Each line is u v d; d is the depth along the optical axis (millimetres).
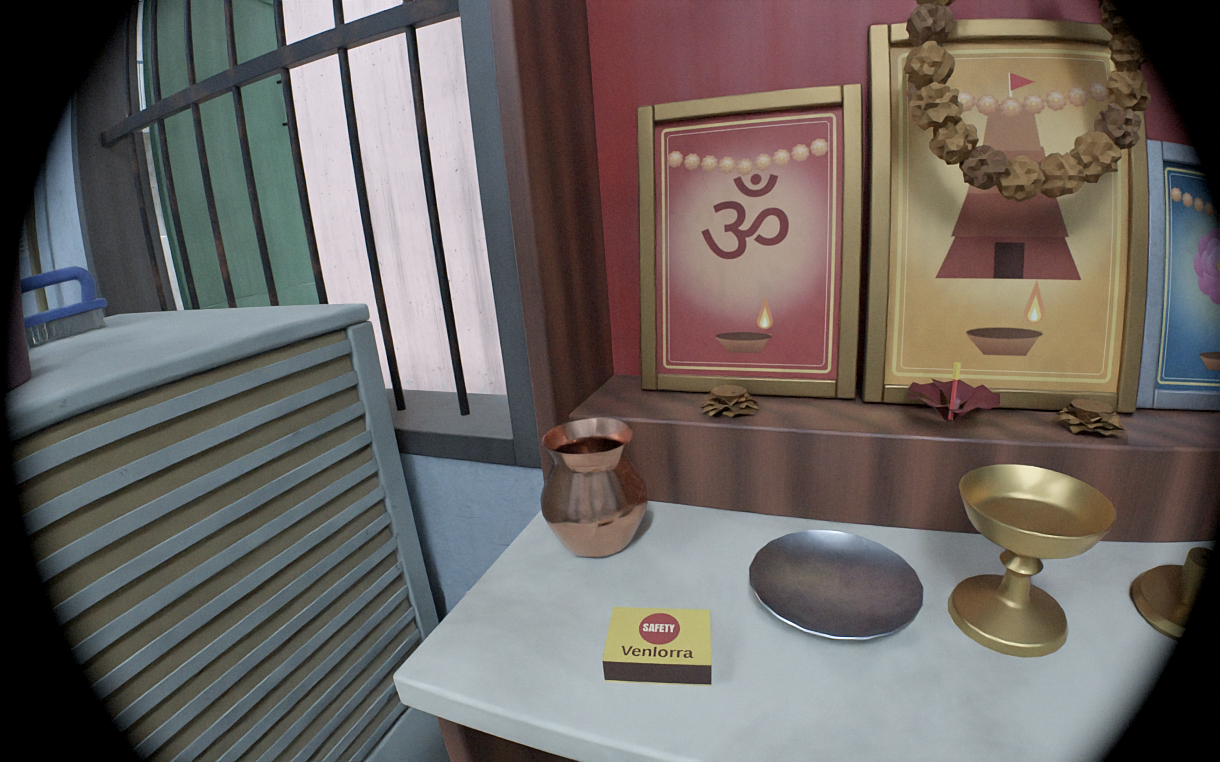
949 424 345
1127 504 297
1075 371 341
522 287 372
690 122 410
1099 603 261
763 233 405
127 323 608
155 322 582
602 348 481
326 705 509
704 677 246
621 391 459
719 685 247
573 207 413
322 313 511
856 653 257
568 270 409
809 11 369
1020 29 313
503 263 530
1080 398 338
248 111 1080
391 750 595
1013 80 326
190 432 389
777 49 384
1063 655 233
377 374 578
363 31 557
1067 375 343
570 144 404
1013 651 240
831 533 335
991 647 246
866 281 414
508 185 353
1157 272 316
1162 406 326
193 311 650
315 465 504
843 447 351
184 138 926
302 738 481
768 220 402
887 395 383
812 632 256
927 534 345
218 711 399
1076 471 304
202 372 405
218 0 959
